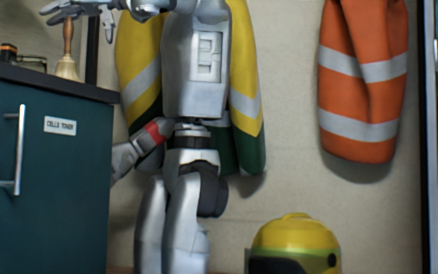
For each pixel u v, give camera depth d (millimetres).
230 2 2445
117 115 2772
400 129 2459
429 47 1985
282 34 2636
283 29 2638
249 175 2456
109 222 2707
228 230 2571
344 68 2433
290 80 2598
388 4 2402
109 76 2810
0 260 1688
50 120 1883
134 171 2713
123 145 2286
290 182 2536
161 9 1980
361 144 2355
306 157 2535
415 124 2447
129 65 2559
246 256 2537
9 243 1719
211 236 2585
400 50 2361
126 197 2704
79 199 1986
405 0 2528
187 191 1941
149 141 2288
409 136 2446
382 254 2407
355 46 2345
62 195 1917
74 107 1984
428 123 1951
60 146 1918
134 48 2552
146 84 2556
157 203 2148
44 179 1851
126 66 2565
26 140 1793
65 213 1925
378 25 2341
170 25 2143
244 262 2535
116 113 2774
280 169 2554
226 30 2105
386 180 2444
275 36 2643
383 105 2321
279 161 2560
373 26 2343
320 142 2530
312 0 2625
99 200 2075
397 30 2377
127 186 2711
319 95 2456
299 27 2622
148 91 2558
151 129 2293
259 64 2642
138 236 2145
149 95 2559
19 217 1756
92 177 2048
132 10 1940
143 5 1914
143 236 2133
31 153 1808
